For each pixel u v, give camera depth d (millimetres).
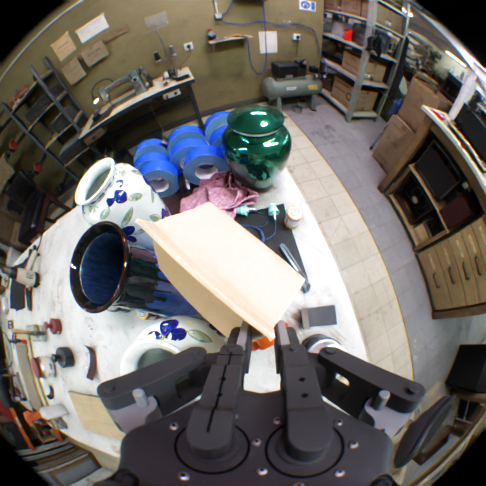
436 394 684
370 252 1259
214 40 977
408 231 1259
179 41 963
